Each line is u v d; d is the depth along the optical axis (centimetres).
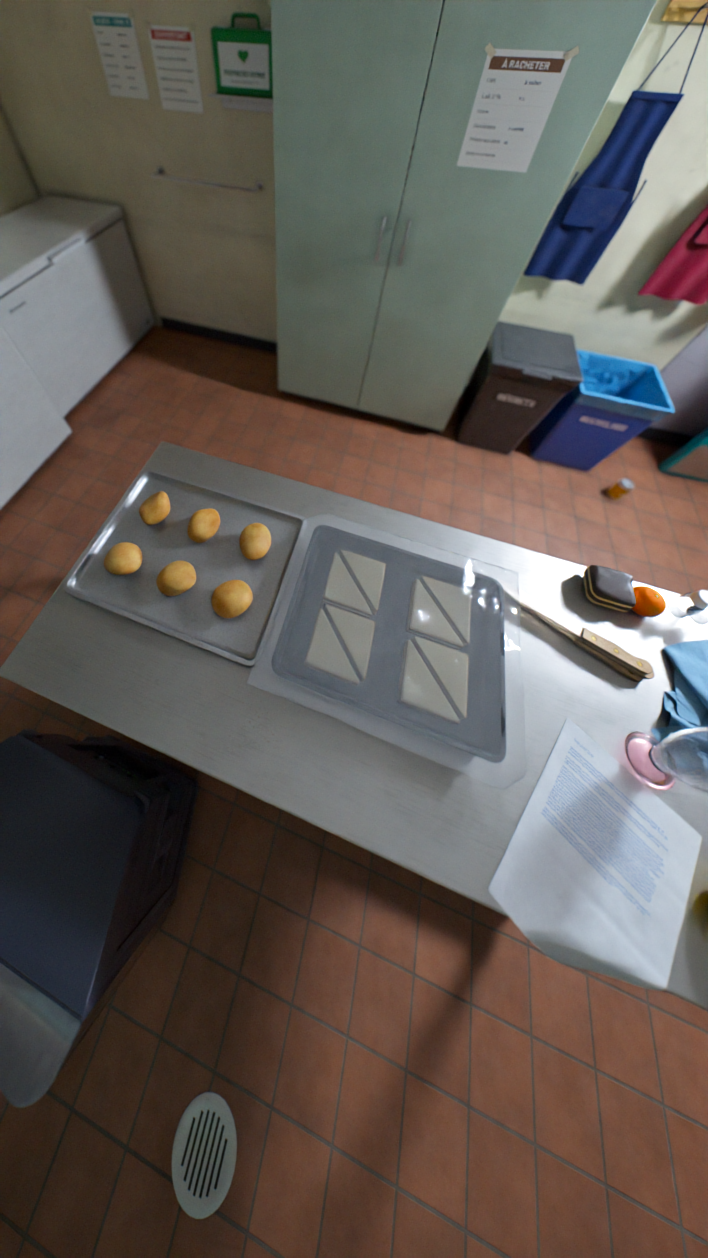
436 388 197.7
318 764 65.5
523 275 186.2
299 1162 88.8
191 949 107.8
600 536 189.5
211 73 167.4
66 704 70.2
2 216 216.2
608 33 98.3
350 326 187.1
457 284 156.2
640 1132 91.8
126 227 238.6
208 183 195.1
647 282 166.5
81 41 174.3
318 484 205.8
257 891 114.7
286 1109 92.9
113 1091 94.0
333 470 211.8
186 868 117.4
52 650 75.7
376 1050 98.2
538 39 102.7
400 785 64.0
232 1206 85.5
